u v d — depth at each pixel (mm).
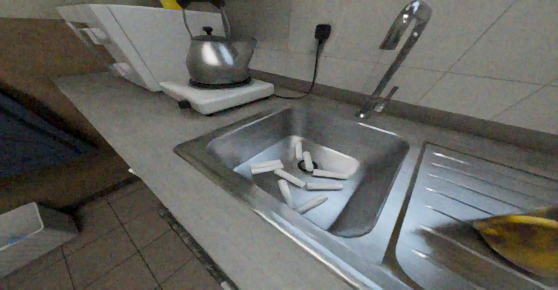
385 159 398
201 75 398
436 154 324
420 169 287
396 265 167
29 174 752
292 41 494
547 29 247
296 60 530
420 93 394
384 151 406
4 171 624
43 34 560
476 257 178
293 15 443
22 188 764
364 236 187
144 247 839
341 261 165
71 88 541
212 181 246
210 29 366
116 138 325
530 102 304
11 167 630
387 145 395
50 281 718
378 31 362
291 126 542
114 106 442
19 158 633
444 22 300
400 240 189
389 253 174
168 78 510
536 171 288
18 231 827
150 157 284
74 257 793
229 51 386
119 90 541
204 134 341
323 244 178
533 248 153
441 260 174
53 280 721
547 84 280
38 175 777
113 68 606
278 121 476
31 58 572
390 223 200
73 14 436
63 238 816
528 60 275
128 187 1131
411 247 184
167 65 487
